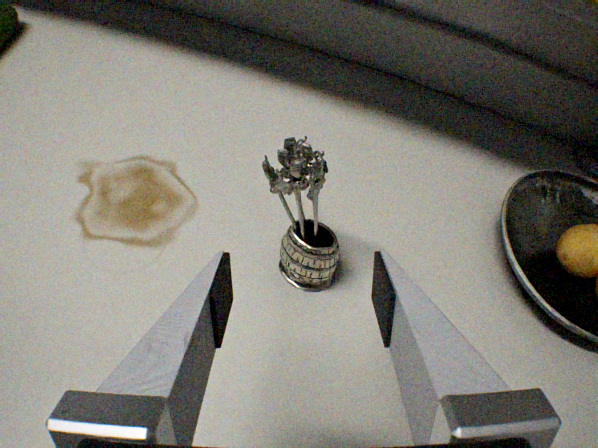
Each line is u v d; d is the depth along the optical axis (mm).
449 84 445
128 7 511
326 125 404
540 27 376
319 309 290
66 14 493
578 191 361
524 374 274
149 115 389
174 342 110
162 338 111
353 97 435
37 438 220
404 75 460
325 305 293
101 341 260
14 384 236
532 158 410
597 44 361
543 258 331
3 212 310
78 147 357
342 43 460
